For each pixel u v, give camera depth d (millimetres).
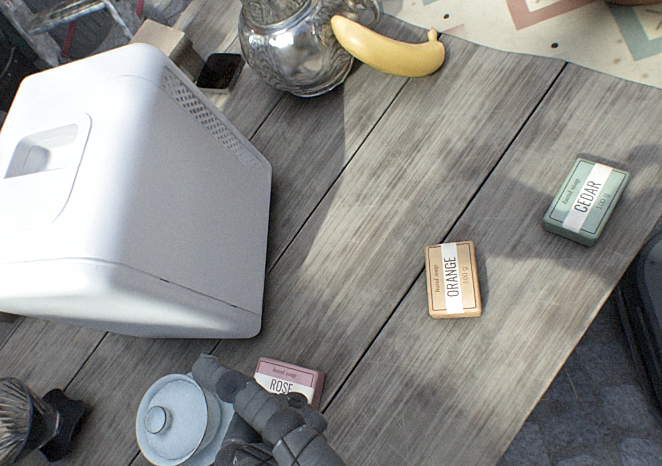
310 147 615
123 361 616
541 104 510
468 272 451
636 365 996
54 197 349
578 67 508
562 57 518
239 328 484
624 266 426
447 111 553
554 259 451
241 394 187
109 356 628
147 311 376
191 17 818
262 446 176
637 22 498
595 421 1028
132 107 370
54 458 578
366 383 481
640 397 1011
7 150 402
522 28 550
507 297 456
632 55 488
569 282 439
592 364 1066
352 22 511
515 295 454
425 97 572
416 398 457
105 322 456
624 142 462
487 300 462
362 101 608
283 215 595
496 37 560
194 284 412
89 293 320
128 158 355
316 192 587
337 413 483
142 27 741
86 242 322
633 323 971
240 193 507
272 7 510
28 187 368
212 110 470
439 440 437
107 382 614
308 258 559
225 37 762
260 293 527
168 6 2231
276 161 630
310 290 543
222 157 479
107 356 629
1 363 706
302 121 636
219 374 195
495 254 475
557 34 530
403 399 462
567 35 524
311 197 588
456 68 568
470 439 427
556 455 1036
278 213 599
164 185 386
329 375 500
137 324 458
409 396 461
